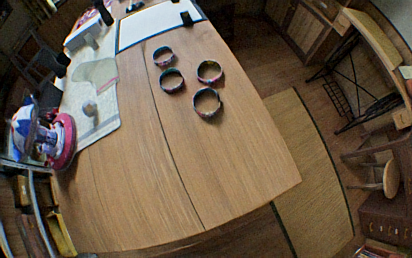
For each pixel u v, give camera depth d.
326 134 1.103
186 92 0.367
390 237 0.448
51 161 0.230
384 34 0.501
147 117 0.346
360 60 0.866
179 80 0.376
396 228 0.412
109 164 0.308
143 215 0.279
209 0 0.954
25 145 0.127
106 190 0.288
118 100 0.357
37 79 0.663
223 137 0.338
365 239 0.785
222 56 0.403
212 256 0.822
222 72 0.386
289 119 1.123
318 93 1.213
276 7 1.181
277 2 1.124
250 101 0.365
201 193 0.302
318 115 1.149
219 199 0.300
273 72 1.249
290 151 1.053
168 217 0.283
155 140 0.331
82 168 0.297
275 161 0.326
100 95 0.356
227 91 0.370
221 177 0.313
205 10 1.146
